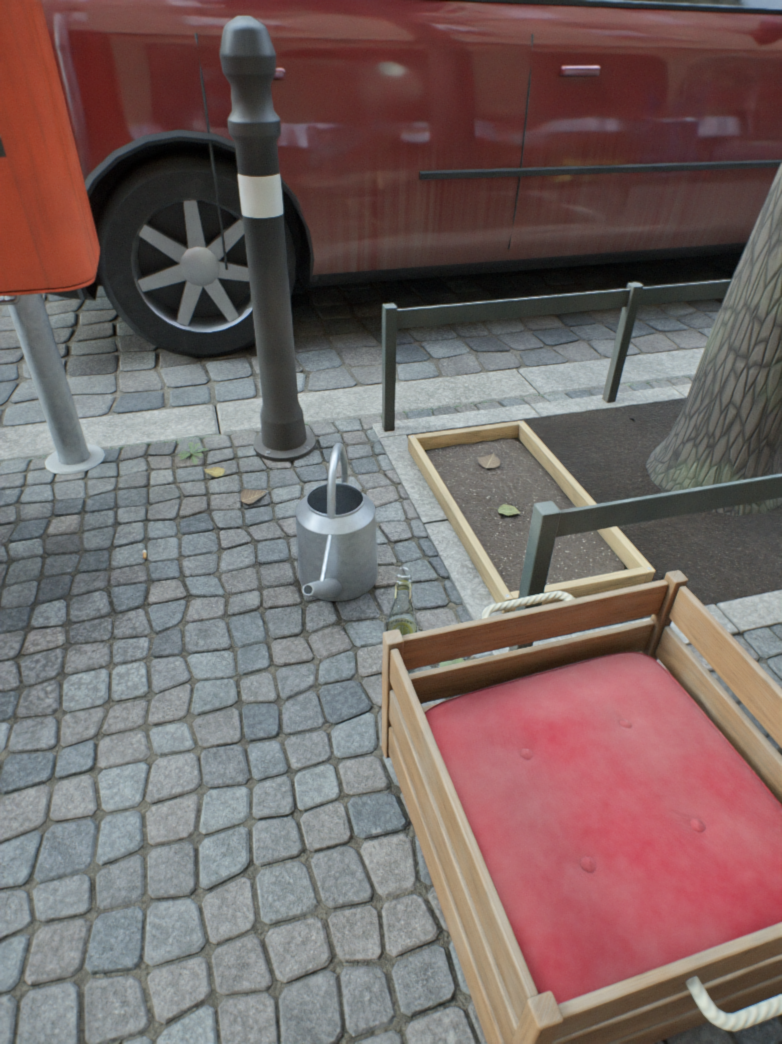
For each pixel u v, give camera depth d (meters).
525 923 0.743
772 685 0.869
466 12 1.947
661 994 0.633
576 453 1.857
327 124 1.986
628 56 2.105
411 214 2.202
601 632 1.055
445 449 1.857
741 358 1.490
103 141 1.864
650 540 1.560
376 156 2.069
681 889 0.767
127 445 1.873
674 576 1.017
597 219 2.387
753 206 2.521
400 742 0.947
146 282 2.127
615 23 2.061
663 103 2.212
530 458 1.820
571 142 2.202
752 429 1.553
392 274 2.373
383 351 1.802
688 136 2.295
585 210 2.354
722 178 2.416
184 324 2.234
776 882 0.778
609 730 0.931
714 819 0.835
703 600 1.403
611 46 2.081
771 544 1.553
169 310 2.241
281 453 1.812
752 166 2.403
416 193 2.165
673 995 0.650
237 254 2.216
